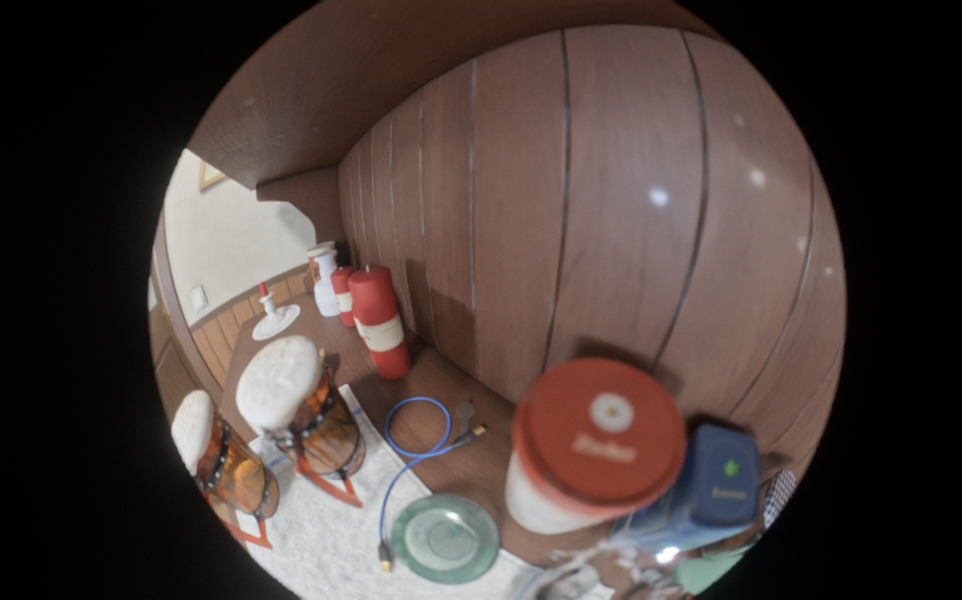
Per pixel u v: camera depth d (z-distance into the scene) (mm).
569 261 157
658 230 105
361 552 79
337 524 98
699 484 59
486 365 281
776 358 55
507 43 93
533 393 114
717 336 94
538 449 85
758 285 63
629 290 133
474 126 158
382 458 188
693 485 60
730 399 89
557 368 131
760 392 66
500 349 249
